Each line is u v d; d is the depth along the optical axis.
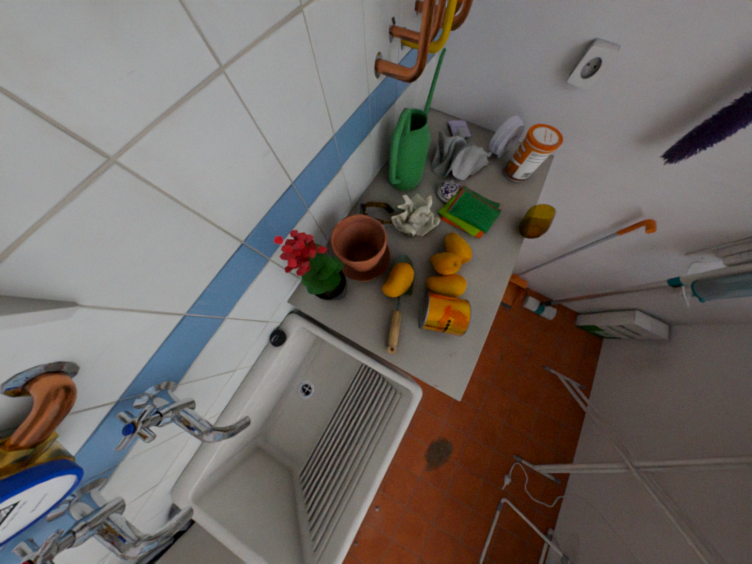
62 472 0.157
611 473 0.958
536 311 1.358
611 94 0.464
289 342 0.524
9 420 0.157
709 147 0.454
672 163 0.468
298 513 0.509
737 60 0.347
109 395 0.221
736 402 0.727
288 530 0.462
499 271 0.522
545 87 0.513
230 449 0.502
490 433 1.183
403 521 1.062
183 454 0.404
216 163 0.210
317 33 0.234
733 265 0.578
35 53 0.102
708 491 0.688
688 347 0.926
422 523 1.060
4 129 0.104
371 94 0.390
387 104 0.460
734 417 0.715
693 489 0.719
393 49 0.376
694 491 0.715
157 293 0.219
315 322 0.574
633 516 0.821
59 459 0.163
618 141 0.531
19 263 0.129
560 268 1.094
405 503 1.086
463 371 0.454
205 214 0.226
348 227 0.445
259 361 0.497
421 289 0.508
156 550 0.432
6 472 0.138
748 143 0.419
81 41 0.111
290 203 0.343
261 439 0.652
